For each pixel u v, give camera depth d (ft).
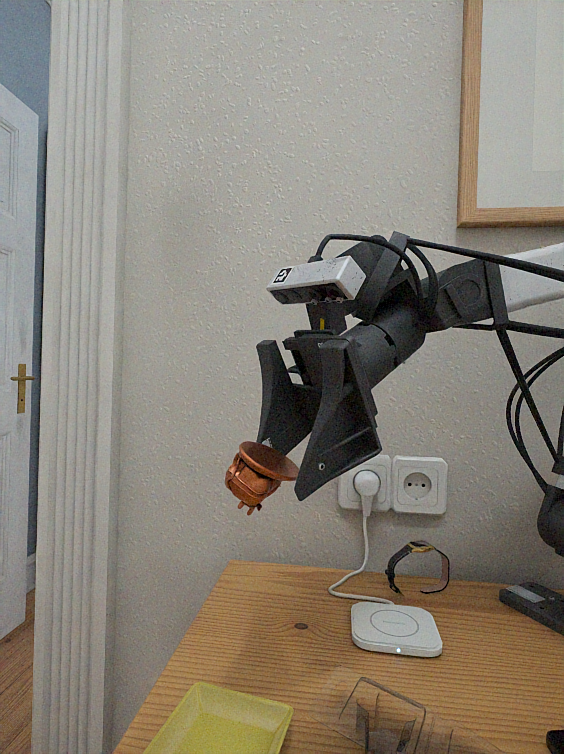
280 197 2.183
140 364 2.287
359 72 2.129
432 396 2.082
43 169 7.396
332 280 1.087
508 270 1.389
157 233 2.274
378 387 2.117
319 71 2.156
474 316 1.370
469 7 1.995
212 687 1.173
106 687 2.237
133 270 2.292
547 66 1.966
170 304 2.264
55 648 2.288
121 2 2.196
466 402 2.061
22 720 4.622
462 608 1.735
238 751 1.033
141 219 2.286
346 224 2.138
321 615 1.655
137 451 2.290
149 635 2.281
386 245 1.273
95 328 2.261
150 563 2.280
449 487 2.072
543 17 1.968
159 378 2.273
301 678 1.311
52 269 2.282
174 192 2.261
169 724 1.052
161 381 2.271
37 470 7.469
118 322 2.248
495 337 2.043
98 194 2.256
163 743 1.014
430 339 2.083
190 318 2.249
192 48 2.247
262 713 1.118
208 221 2.235
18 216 6.021
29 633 6.122
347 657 1.414
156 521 2.275
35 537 7.469
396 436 2.106
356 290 1.119
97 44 2.254
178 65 2.257
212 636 1.505
